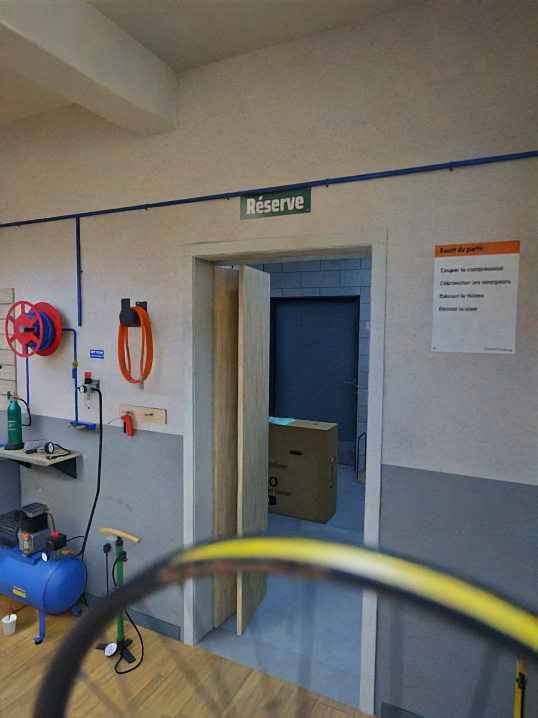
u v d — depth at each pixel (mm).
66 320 2804
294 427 4149
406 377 1927
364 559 293
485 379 1794
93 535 2815
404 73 1857
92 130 2616
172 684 2246
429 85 1818
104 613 367
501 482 1791
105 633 2611
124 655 2424
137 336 2562
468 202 1782
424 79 1825
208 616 2624
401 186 1889
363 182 1956
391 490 1984
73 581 2582
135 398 2597
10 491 3030
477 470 1827
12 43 1638
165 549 2567
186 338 2400
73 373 2706
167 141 2391
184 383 2424
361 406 5501
